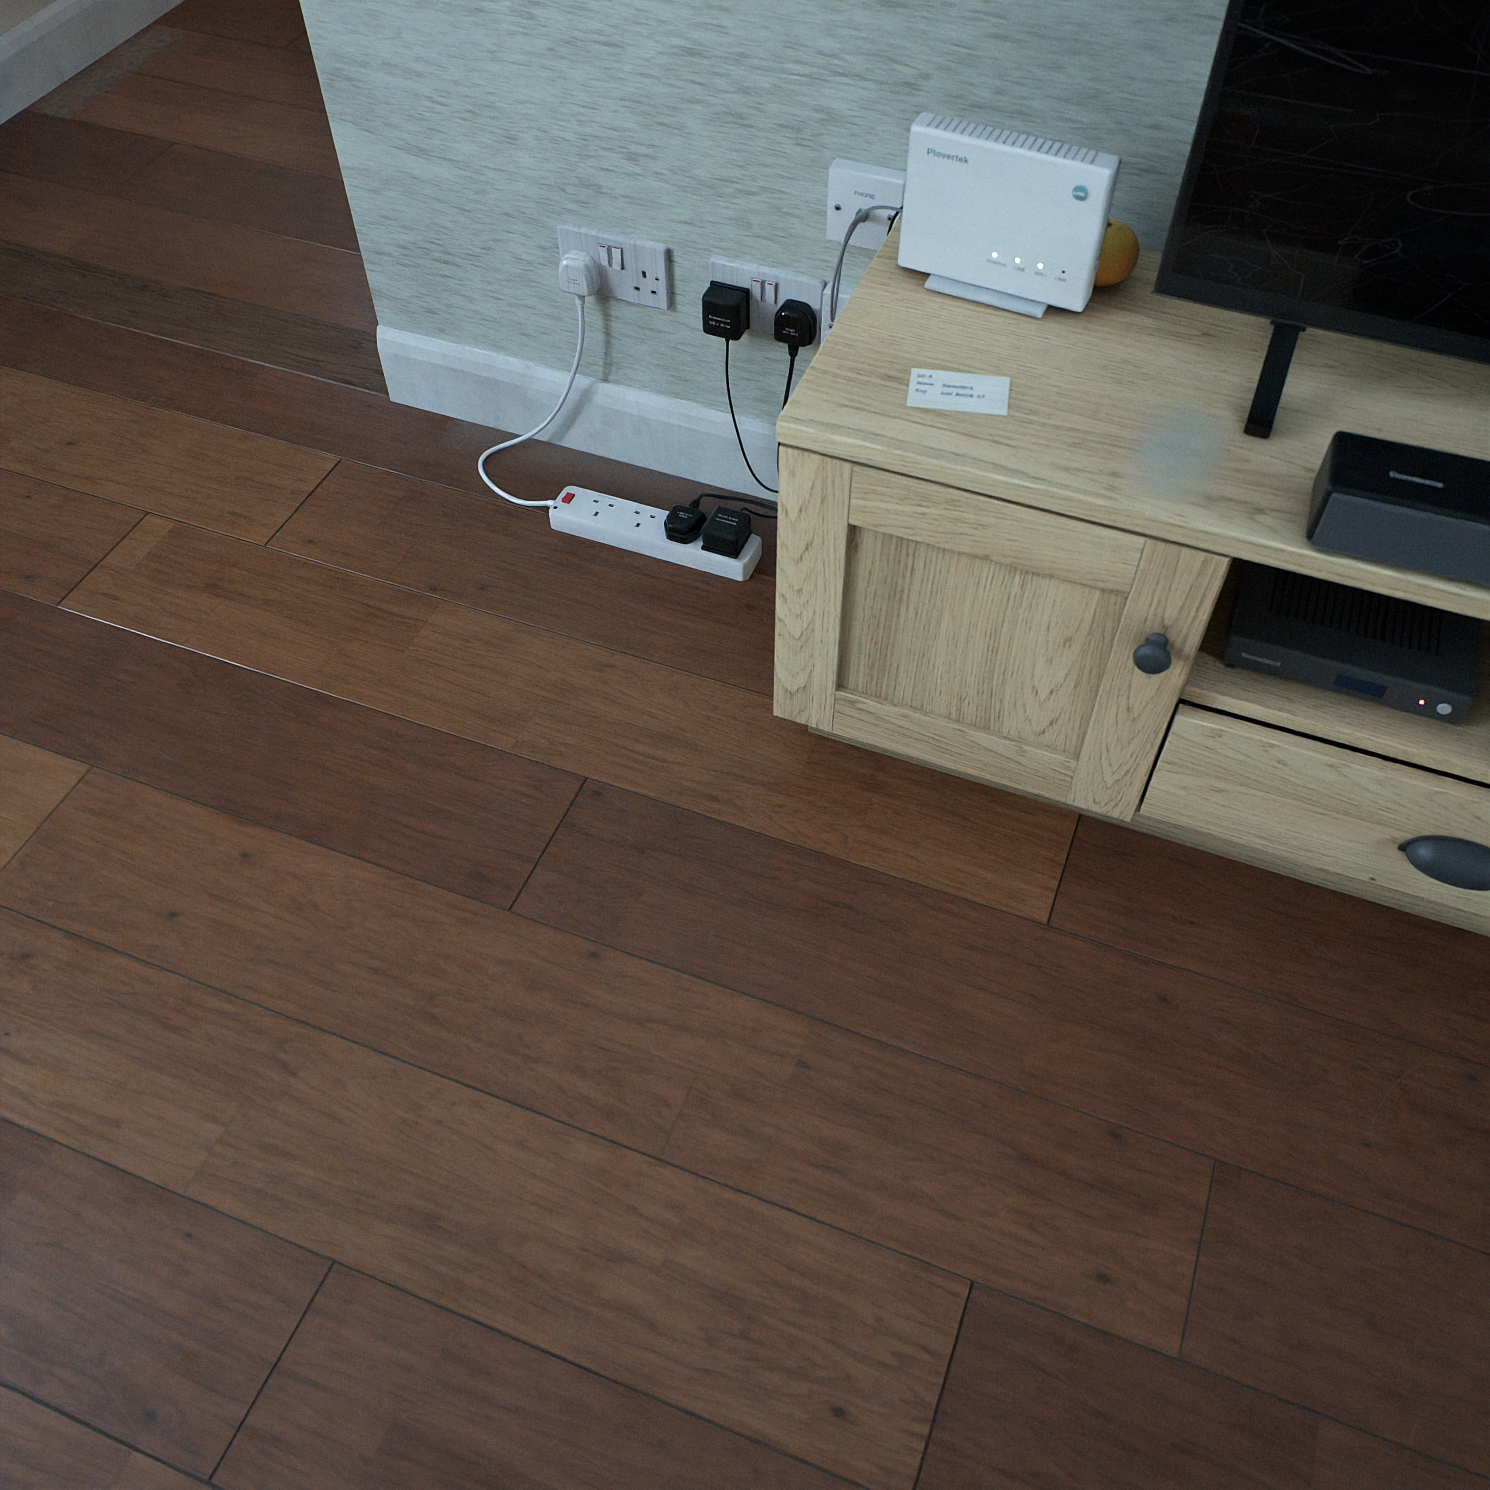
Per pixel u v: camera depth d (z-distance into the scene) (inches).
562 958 55.69
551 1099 51.89
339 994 54.63
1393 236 44.07
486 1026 53.78
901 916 56.98
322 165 94.68
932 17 52.09
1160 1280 47.78
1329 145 42.75
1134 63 50.63
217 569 69.78
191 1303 47.20
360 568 69.85
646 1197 49.53
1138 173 53.59
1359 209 43.84
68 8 100.84
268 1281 47.67
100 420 77.21
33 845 59.07
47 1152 50.55
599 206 64.02
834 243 60.87
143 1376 45.72
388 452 75.54
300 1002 54.40
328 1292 47.40
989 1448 44.42
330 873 58.22
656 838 59.42
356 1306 47.11
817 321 63.83
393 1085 52.22
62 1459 44.15
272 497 73.16
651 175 61.75
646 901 57.41
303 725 63.33
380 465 74.85
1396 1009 54.34
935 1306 47.16
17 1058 52.90
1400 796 49.81
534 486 73.81
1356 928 56.67
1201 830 55.22
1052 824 59.89
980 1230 48.85
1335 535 42.68
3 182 93.23
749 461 71.63
